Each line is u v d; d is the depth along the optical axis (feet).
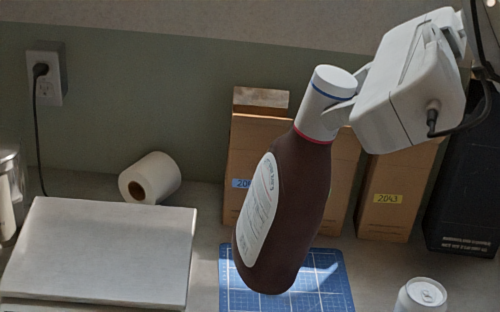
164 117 3.845
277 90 3.508
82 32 3.523
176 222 3.332
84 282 2.932
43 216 3.281
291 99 3.718
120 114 3.848
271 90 3.507
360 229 3.750
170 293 2.923
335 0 3.325
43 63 3.451
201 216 3.844
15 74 3.710
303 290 3.398
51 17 3.474
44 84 3.546
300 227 1.951
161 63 3.620
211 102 3.762
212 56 3.575
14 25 3.513
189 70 3.639
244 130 3.375
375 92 1.575
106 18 3.463
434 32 1.645
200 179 4.121
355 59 3.532
